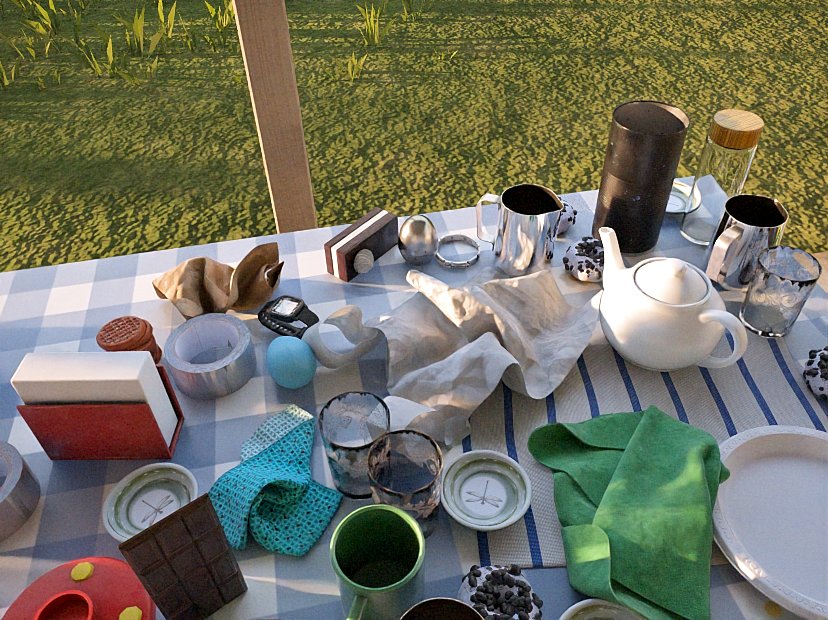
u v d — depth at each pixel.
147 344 0.861
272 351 0.822
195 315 0.883
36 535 0.708
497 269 1.007
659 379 0.839
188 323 0.869
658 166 0.916
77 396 0.713
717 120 0.928
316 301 0.966
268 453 0.763
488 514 0.700
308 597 0.651
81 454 0.767
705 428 0.783
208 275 0.914
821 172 2.613
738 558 0.643
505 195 0.969
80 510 0.728
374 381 0.851
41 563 0.685
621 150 0.922
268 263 0.946
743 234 0.895
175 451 0.781
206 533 0.563
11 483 0.699
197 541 0.559
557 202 0.950
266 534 0.683
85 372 0.705
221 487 0.726
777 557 0.664
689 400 0.814
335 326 0.927
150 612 0.623
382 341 0.903
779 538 0.679
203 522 0.550
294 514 0.711
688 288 0.793
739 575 0.655
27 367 0.713
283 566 0.675
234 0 1.181
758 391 0.821
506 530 0.695
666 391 0.825
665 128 0.967
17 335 0.932
